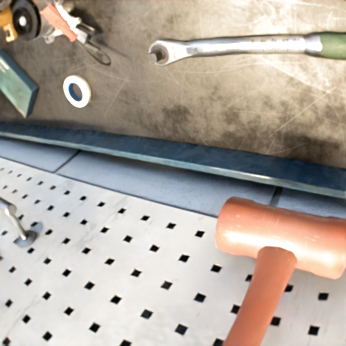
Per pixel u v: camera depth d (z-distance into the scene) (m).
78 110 0.557
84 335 0.249
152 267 0.309
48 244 0.360
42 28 0.369
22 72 0.569
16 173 0.531
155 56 0.358
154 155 0.454
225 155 0.422
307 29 0.280
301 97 0.333
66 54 0.483
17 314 0.273
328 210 0.355
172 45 0.356
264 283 0.202
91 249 0.345
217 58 0.360
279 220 0.230
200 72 0.384
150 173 0.493
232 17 0.316
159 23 0.367
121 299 0.281
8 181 0.512
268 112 0.369
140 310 0.267
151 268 0.309
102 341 0.242
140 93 0.457
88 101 0.520
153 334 0.244
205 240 0.328
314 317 0.225
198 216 0.362
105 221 0.381
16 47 0.541
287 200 0.386
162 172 0.490
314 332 0.231
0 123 0.752
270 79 0.341
